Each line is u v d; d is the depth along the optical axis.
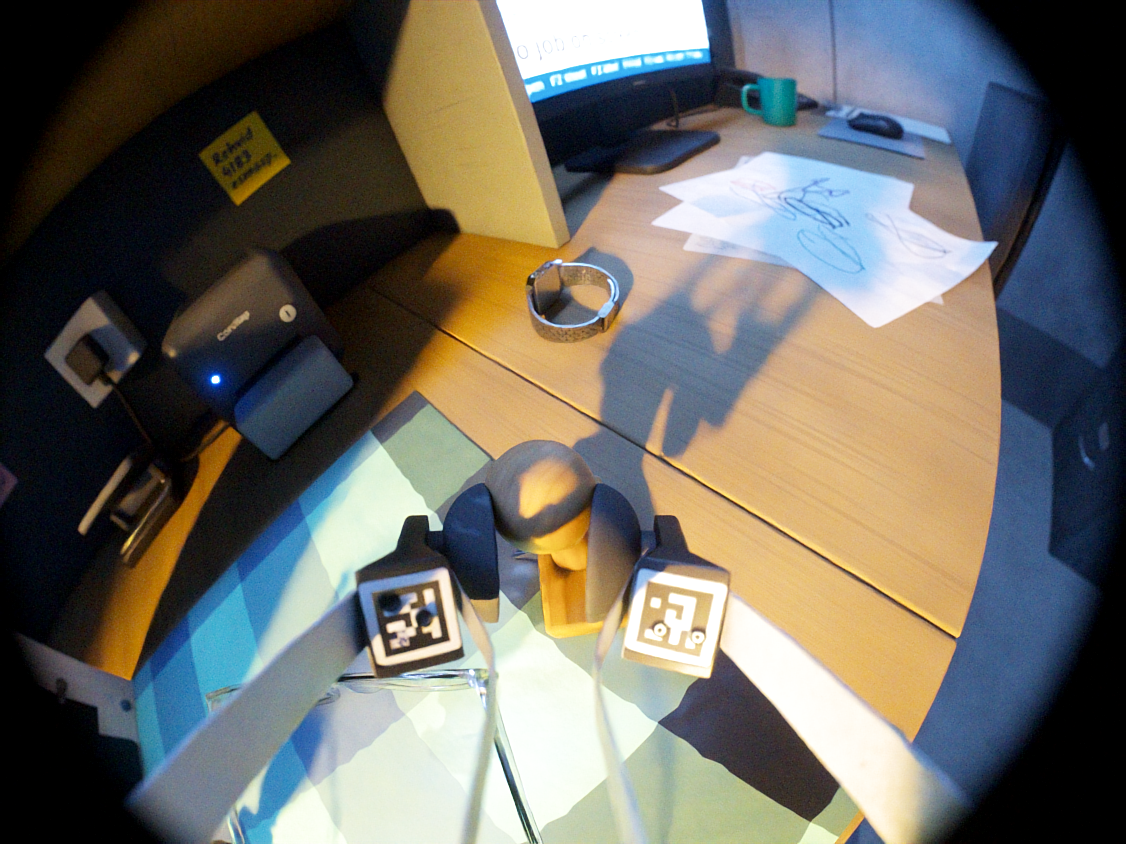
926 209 0.253
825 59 0.578
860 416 0.153
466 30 0.198
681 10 0.390
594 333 0.238
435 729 0.116
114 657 0.157
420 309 0.333
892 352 0.169
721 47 0.667
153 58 0.101
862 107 0.604
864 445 0.144
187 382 0.204
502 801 0.093
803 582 0.119
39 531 0.191
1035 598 0.381
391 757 0.109
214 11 0.104
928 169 0.316
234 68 0.211
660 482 0.166
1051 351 0.495
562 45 0.313
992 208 0.282
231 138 0.251
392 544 0.180
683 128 0.579
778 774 0.077
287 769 0.105
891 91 0.513
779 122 0.501
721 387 0.190
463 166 0.337
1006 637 0.380
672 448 0.175
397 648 0.062
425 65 0.253
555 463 0.096
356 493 0.209
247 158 0.275
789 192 0.316
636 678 0.116
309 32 0.238
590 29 0.322
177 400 0.321
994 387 0.129
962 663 0.411
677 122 0.544
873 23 0.413
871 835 0.273
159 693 0.134
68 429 0.216
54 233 0.147
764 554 0.132
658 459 0.174
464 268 0.365
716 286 0.244
